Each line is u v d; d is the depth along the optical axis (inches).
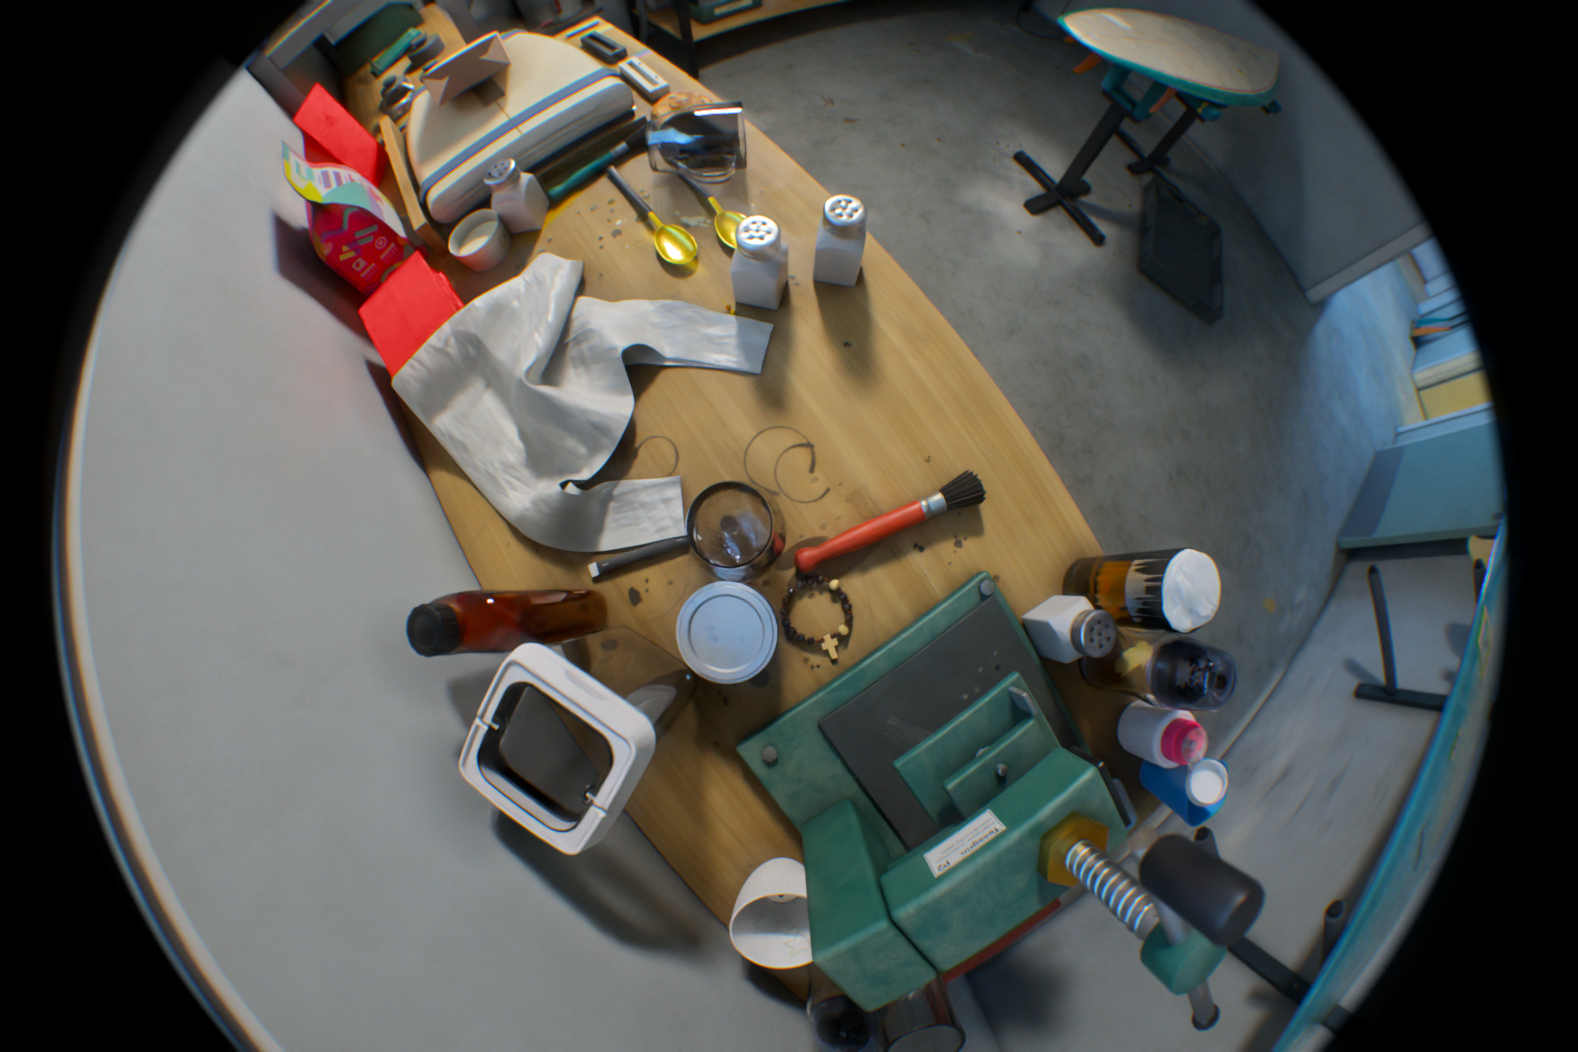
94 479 2.88
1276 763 42.27
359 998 4.22
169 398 5.41
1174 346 54.99
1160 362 54.84
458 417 17.46
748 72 57.22
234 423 7.93
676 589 18.14
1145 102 30.96
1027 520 18.24
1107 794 9.49
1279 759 42.26
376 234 15.28
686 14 43.19
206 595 5.72
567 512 17.02
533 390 15.95
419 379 16.15
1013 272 55.30
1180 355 54.93
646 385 18.49
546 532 17.56
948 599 17.36
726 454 18.36
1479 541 15.02
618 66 19.51
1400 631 33.42
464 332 16.38
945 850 10.54
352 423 14.22
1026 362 54.70
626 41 19.67
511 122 15.75
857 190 55.84
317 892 5.06
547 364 18.40
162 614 4.35
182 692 4.29
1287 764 40.36
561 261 17.34
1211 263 55.13
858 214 14.88
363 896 5.99
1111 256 55.61
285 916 4.06
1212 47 23.13
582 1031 7.98
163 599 4.47
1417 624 30.45
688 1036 10.59
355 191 13.10
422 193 15.84
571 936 10.46
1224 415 54.55
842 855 13.20
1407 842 10.56
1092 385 54.61
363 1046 3.47
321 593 9.57
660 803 17.77
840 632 17.72
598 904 12.46
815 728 17.05
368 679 9.87
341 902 5.42
